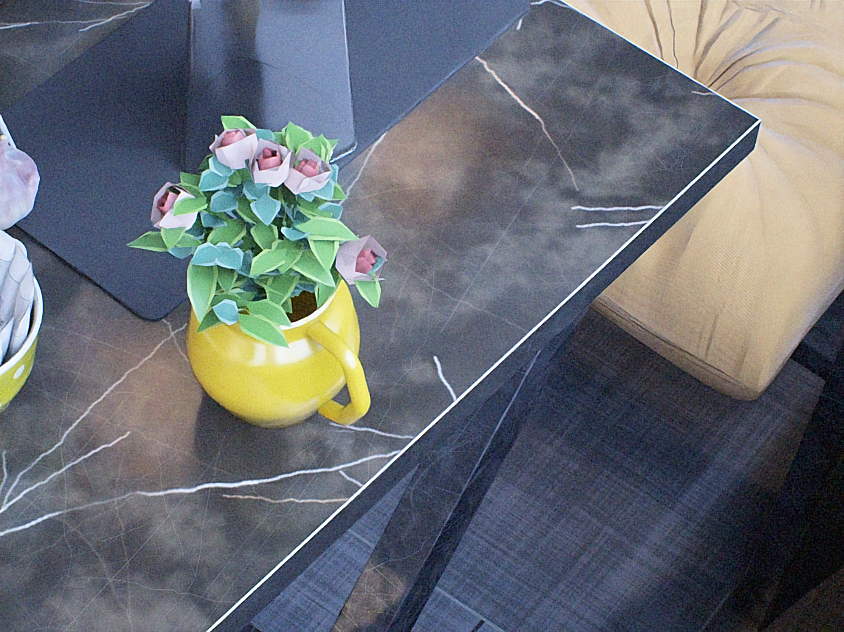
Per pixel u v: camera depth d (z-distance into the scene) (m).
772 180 1.741
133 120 1.412
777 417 2.201
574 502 2.127
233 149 1.141
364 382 1.190
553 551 2.090
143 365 1.289
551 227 1.370
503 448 1.500
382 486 1.260
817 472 1.895
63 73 1.437
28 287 1.209
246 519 1.223
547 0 1.502
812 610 2.058
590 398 2.208
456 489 1.488
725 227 1.726
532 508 2.121
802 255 1.724
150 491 1.233
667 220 1.399
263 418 1.226
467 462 1.482
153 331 1.306
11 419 1.261
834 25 1.881
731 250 1.726
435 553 1.510
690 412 2.202
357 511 1.251
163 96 1.427
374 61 1.454
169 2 1.484
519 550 2.090
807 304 1.741
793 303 1.729
